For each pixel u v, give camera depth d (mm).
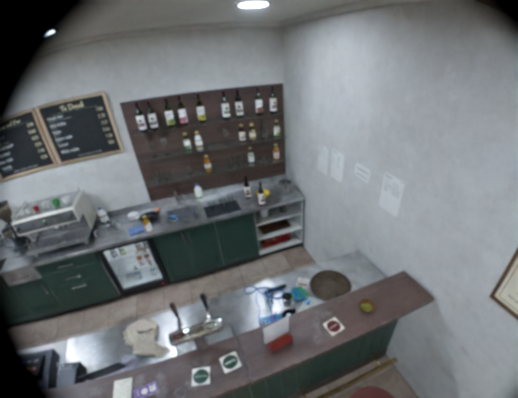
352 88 2030
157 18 1843
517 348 1226
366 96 1909
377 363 2437
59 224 2460
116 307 3060
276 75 3094
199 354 1450
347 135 2258
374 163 2025
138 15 1593
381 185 2014
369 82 1837
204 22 2409
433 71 1347
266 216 3561
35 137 2340
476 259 1396
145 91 2637
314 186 3111
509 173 1123
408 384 2242
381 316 1630
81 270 2714
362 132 2063
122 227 2947
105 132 2635
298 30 2528
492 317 1359
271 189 3625
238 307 1988
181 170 3205
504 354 1309
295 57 2741
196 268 3333
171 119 2742
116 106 2593
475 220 1352
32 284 2536
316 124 2705
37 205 2408
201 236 3133
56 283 2658
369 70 1802
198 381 1316
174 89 2744
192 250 3173
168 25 2328
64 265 2603
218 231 3182
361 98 1966
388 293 1782
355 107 2061
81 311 2991
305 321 1623
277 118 3353
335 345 1481
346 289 2101
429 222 1663
